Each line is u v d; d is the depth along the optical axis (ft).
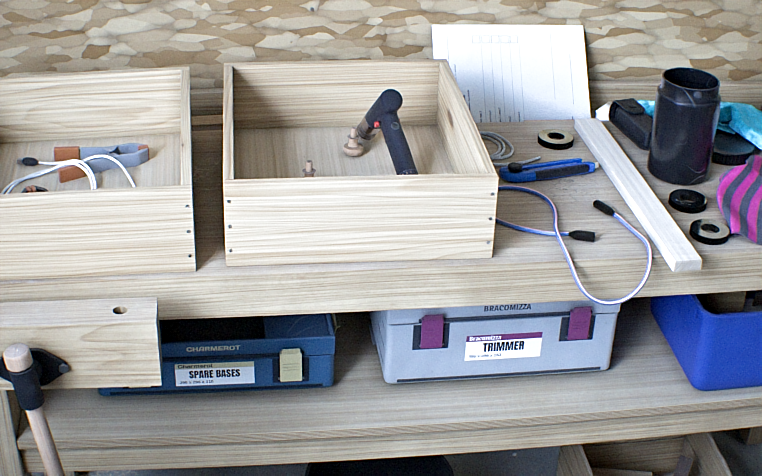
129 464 6.402
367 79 6.792
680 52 7.770
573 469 8.287
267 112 6.822
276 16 7.306
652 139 6.524
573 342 6.733
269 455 6.487
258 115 6.825
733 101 7.902
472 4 7.430
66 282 5.478
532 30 7.541
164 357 6.428
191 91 7.413
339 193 5.514
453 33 7.473
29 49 7.182
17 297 5.482
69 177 6.248
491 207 5.639
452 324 6.561
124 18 7.175
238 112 6.801
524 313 6.589
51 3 7.058
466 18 7.472
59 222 5.359
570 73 7.546
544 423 6.563
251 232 5.562
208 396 6.598
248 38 7.352
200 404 6.533
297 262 5.668
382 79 6.802
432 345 6.573
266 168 6.436
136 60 7.321
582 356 6.791
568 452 8.406
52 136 6.666
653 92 7.794
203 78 7.443
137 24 7.207
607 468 8.746
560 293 5.865
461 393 6.697
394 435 6.527
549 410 6.579
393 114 6.324
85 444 6.238
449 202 5.601
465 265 5.714
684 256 5.726
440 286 5.753
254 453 6.467
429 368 6.688
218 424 6.389
